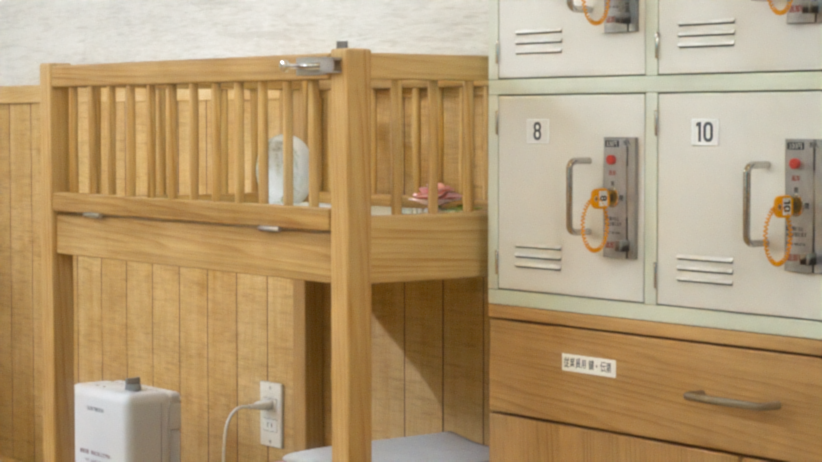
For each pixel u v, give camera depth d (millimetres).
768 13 2313
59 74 3248
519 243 2671
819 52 2255
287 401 3727
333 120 2653
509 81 2677
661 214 2461
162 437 3685
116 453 3671
